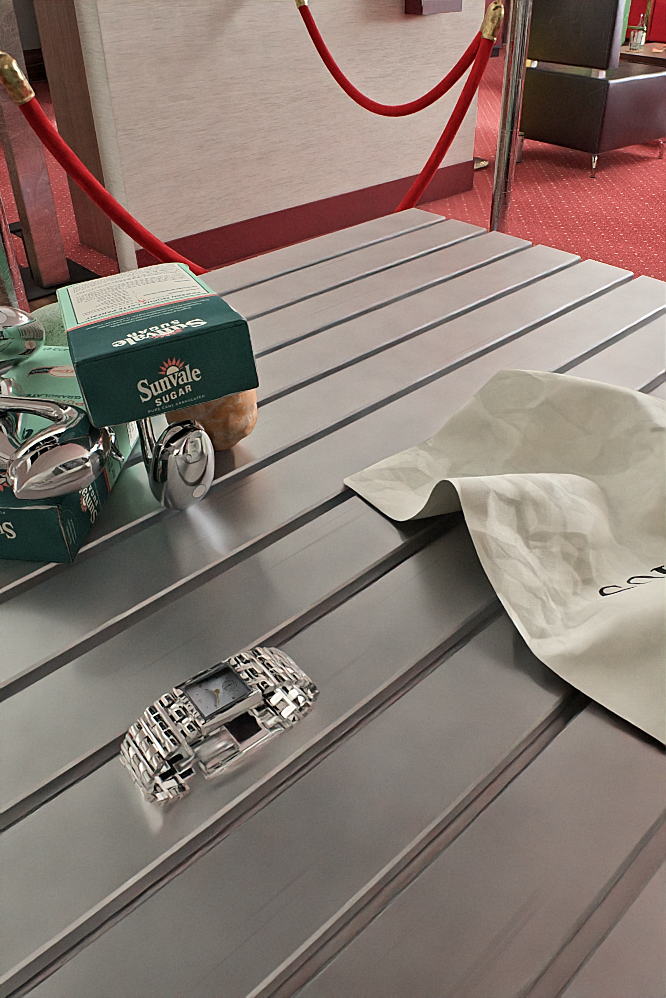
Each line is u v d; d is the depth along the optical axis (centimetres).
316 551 41.7
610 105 342.0
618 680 33.7
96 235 280.4
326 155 281.5
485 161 378.1
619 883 28.1
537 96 363.5
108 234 272.6
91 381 37.7
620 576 39.6
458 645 37.8
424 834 28.8
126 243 249.7
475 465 47.7
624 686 33.5
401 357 59.7
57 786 31.2
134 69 220.0
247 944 25.6
